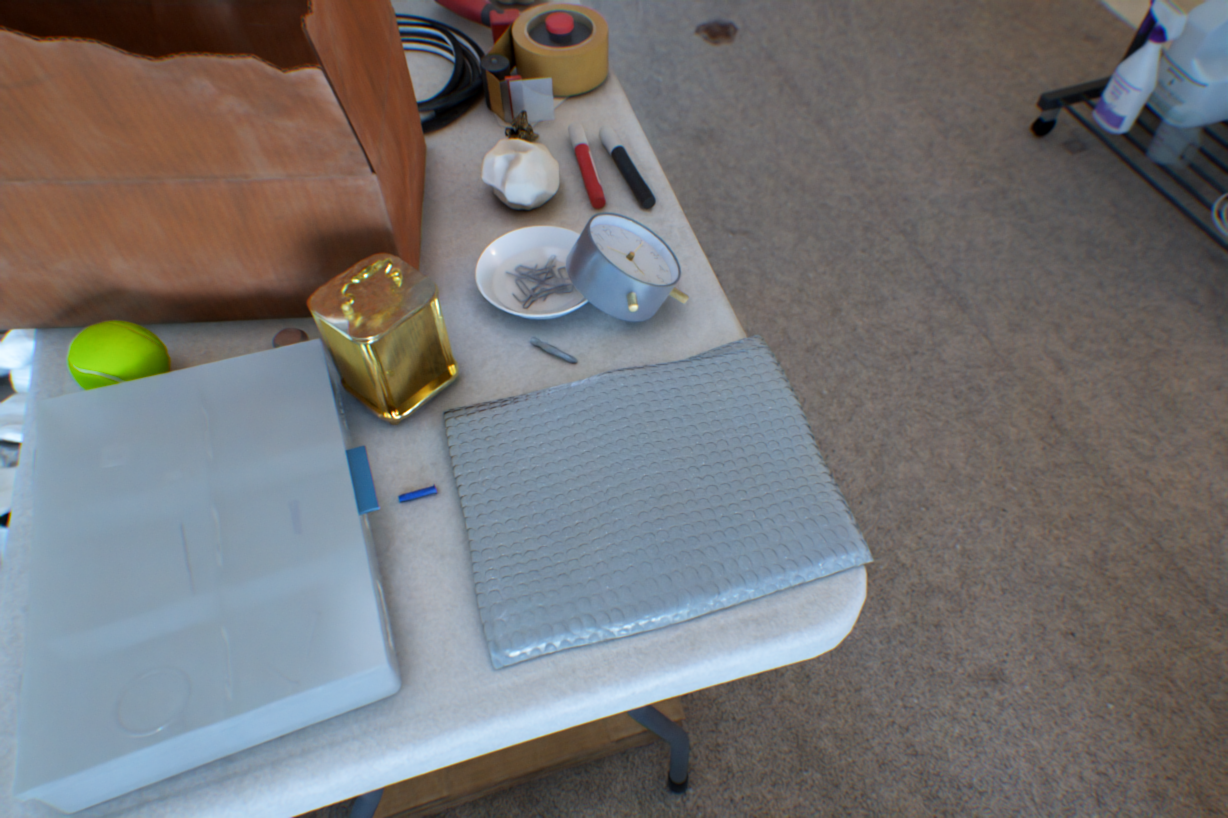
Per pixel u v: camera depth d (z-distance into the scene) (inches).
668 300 32.74
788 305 72.86
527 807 49.52
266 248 29.23
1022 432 64.74
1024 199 80.21
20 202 27.59
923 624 55.80
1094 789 50.26
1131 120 77.67
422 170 36.01
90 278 29.74
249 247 29.15
